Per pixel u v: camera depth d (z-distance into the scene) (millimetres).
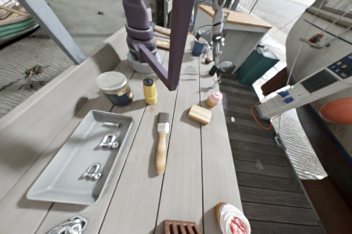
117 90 252
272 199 988
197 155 278
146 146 266
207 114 330
